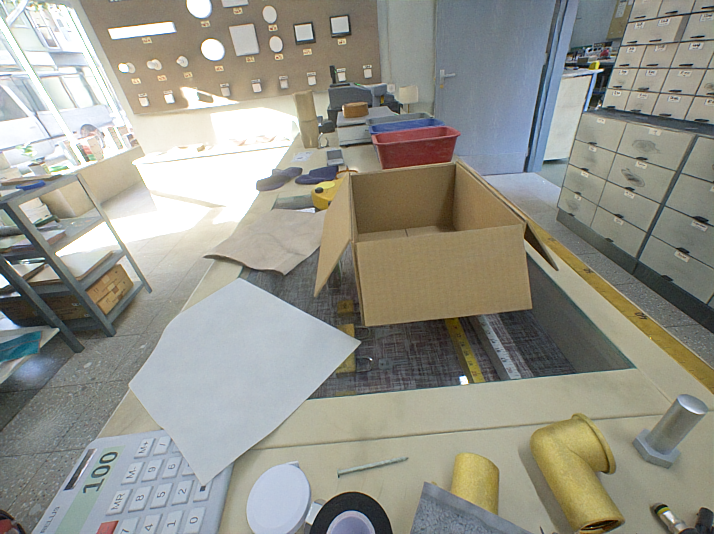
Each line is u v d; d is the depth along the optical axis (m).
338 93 1.649
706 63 1.419
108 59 2.978
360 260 0.354
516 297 0.346
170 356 0.416
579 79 3.011
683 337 1.421
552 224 2.400
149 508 0.256
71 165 4.056
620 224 1.820
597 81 6.737
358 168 1.047
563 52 2.789
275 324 0.449
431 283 0.350
